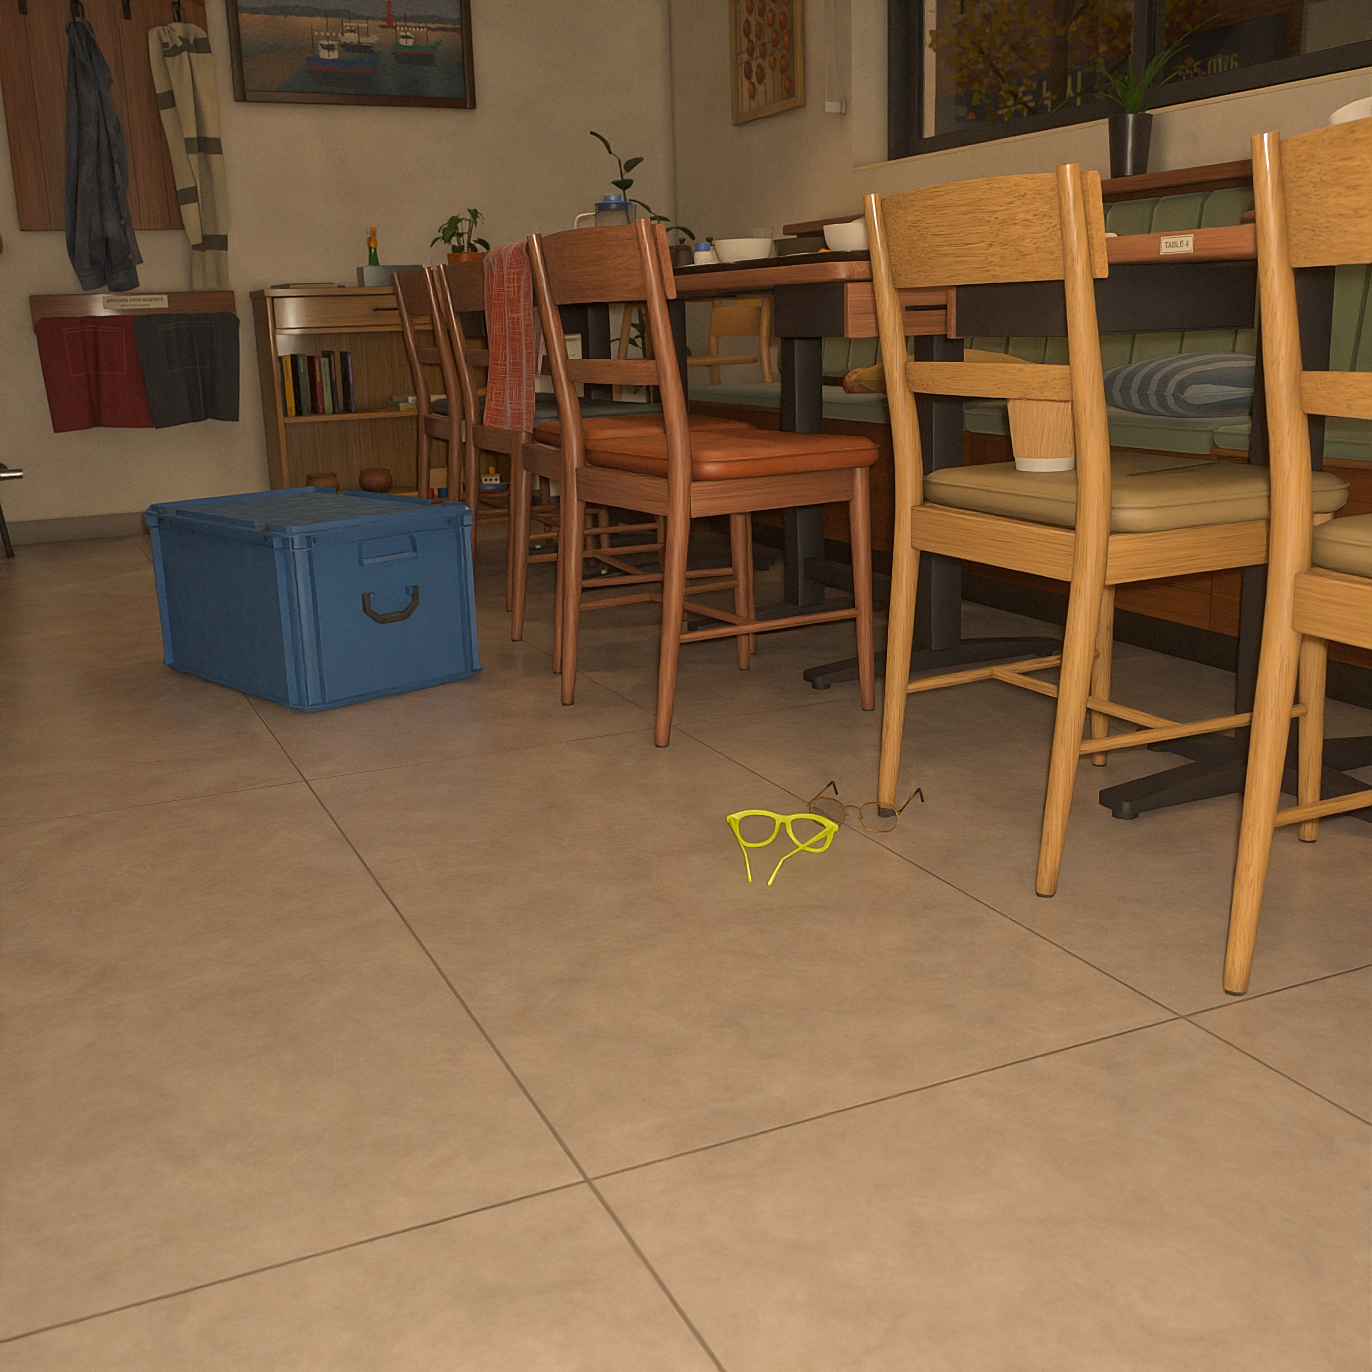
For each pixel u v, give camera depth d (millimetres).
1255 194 1303
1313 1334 982
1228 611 2638
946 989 1494
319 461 5232
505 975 1559
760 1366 969
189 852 1958
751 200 5030
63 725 2616
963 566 3365
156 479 5033
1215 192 3014
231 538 2727
